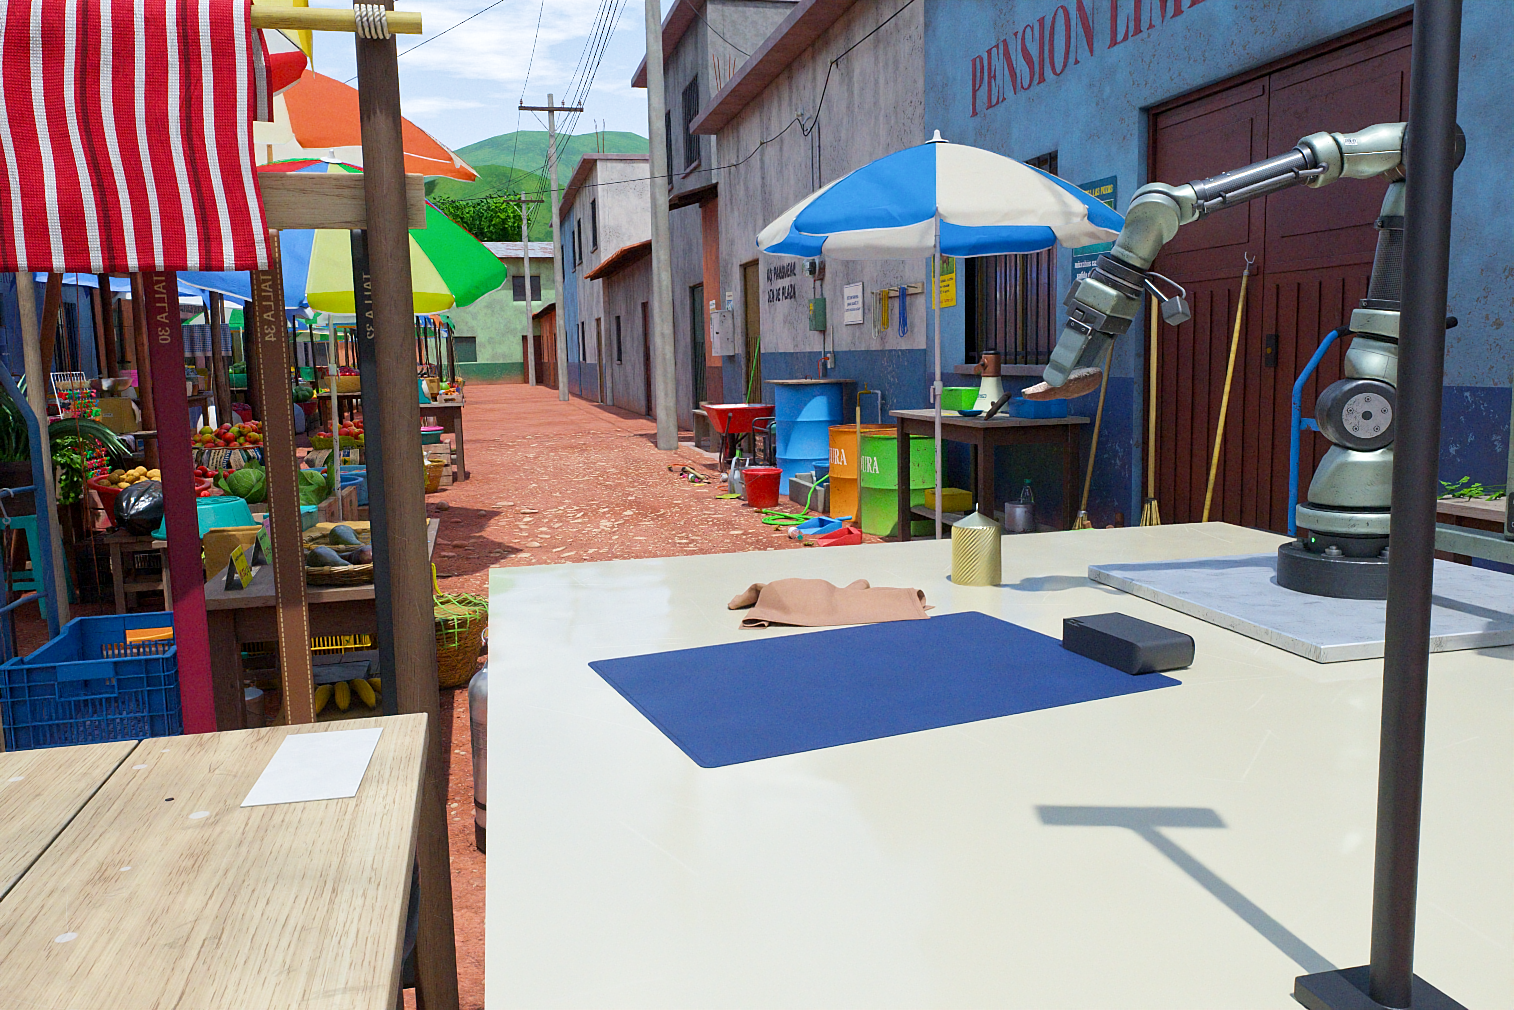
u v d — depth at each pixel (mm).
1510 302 3175
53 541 3412
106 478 5531
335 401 5697
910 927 648
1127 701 1047
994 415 5670
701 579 1665
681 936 645
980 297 6697
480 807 2540
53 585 2786
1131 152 4942
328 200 1264
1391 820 528
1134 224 1350
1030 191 4146
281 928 610
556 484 9975
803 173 9762
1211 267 4564
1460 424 3361
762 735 976
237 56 1153
